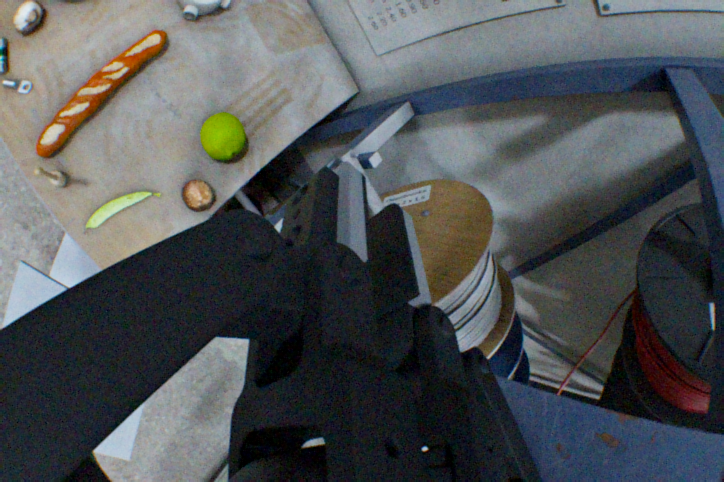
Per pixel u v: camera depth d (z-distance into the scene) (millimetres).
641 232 428
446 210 447
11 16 123
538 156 478
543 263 602
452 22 383
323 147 839
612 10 233
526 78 340
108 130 294
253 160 466
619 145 362
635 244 453
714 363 73
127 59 273
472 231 388
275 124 483
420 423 54
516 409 96
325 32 518
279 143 494
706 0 134
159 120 346
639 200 361
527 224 608
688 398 164
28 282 294
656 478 50
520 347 541
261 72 446
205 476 1158
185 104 370
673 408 186
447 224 423
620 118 333
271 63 456
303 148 902
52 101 221
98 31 242
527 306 818
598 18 255
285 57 471
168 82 343
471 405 50
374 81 565
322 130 684
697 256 183
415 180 724
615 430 70
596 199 456
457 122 532
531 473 64
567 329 773
